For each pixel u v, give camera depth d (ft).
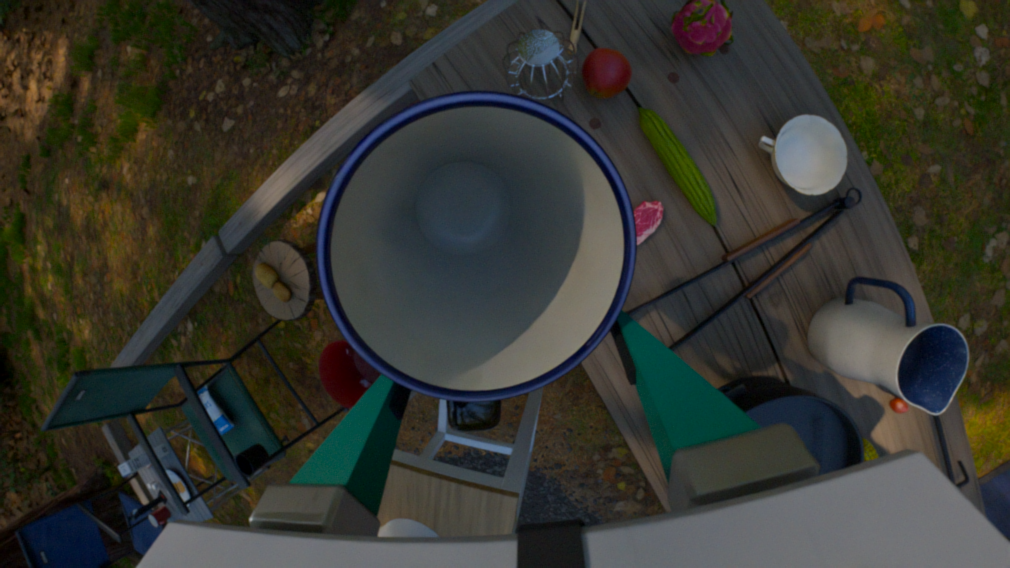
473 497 1.803
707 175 1.420
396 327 0.371
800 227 1.351
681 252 1.485
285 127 4.700
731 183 1.400
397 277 0.471
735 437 0.183
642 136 1.459
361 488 0.250
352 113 4.136
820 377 1.397
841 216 1.300
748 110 1.340
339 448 0.273
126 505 5.062
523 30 1.500
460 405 0.378
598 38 1.437
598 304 0.341
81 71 5.856
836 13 3.025
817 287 1.362
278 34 4.126
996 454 3.080
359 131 4.192
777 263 1.355
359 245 0.355
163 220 5.548
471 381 0.342
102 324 6.502
